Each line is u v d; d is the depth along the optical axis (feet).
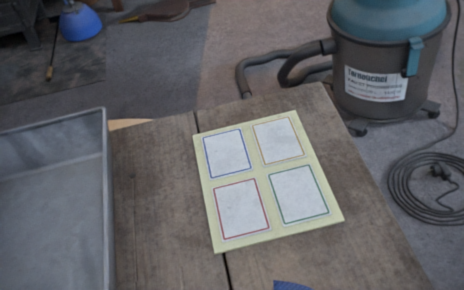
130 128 1.705
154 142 1.634
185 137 1.629
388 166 4.742
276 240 1.285
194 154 1.564
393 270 1.174
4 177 1.596
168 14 7.314
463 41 5.982
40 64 7.069
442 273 3.874
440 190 4.449
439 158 4.718
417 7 4.128
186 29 7.182
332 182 1.397
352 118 5.300
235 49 6.608
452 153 4.738
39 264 1.332
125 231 1.382
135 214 1.421
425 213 4.277
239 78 5.918
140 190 1.486
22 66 7.104
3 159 1.562
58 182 1.551
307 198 1.353
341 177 1.405
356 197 1.346
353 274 1.182
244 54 6.491
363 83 4.608
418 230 4.185
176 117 1.711
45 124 1.515
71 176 1.562
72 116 1.518
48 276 1.300
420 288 1.132
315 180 1.395
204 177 1.476
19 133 1.523
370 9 4.194
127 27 7.490
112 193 1.439
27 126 1.509
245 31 6.898
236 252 1.277
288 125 1.576
